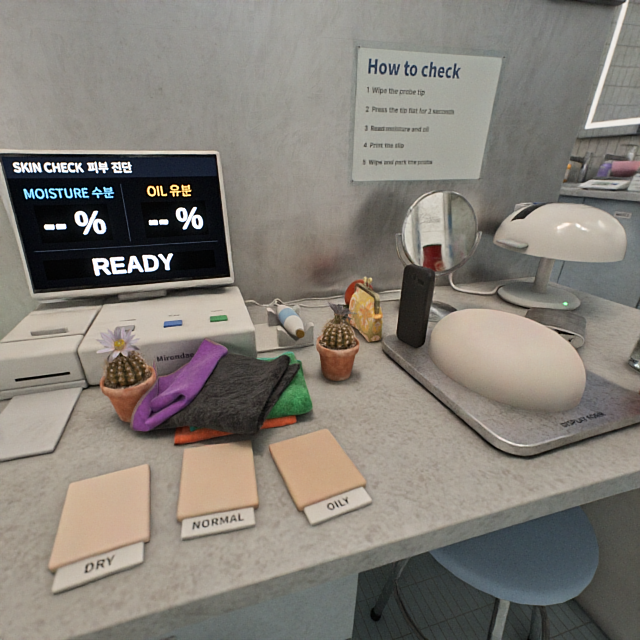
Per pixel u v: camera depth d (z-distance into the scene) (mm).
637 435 405
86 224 567
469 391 451
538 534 622
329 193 720
